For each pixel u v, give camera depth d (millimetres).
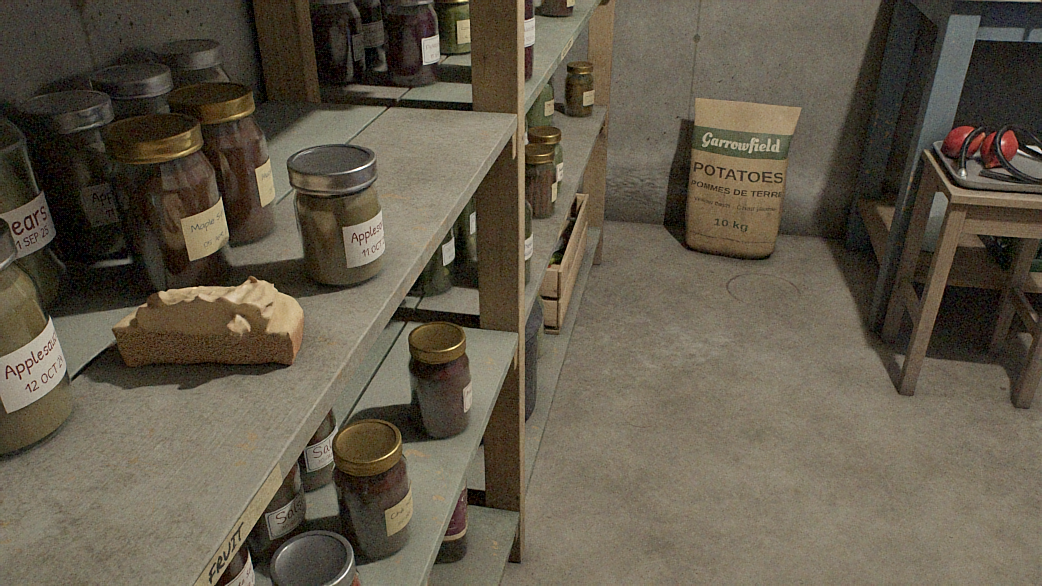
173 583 410
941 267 1763
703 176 2479
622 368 2038
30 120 659
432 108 1142
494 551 1355
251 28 1106
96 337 610
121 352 570
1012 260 1982
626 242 2655
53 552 428
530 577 1472
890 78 2319
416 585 833
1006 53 2300
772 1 2360
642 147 2653
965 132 1797
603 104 2268
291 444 506
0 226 469
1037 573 1472
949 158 1844
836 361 2058
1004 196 1661
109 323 627
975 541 1539
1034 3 1741
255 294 559
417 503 934
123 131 621
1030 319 1870
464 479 985
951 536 1550
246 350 569
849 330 2184
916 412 1877
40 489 469
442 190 852
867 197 2498
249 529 463
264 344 566
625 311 2277
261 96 1150
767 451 1764
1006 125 1766
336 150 669
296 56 1105
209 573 425
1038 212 1672
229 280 685
